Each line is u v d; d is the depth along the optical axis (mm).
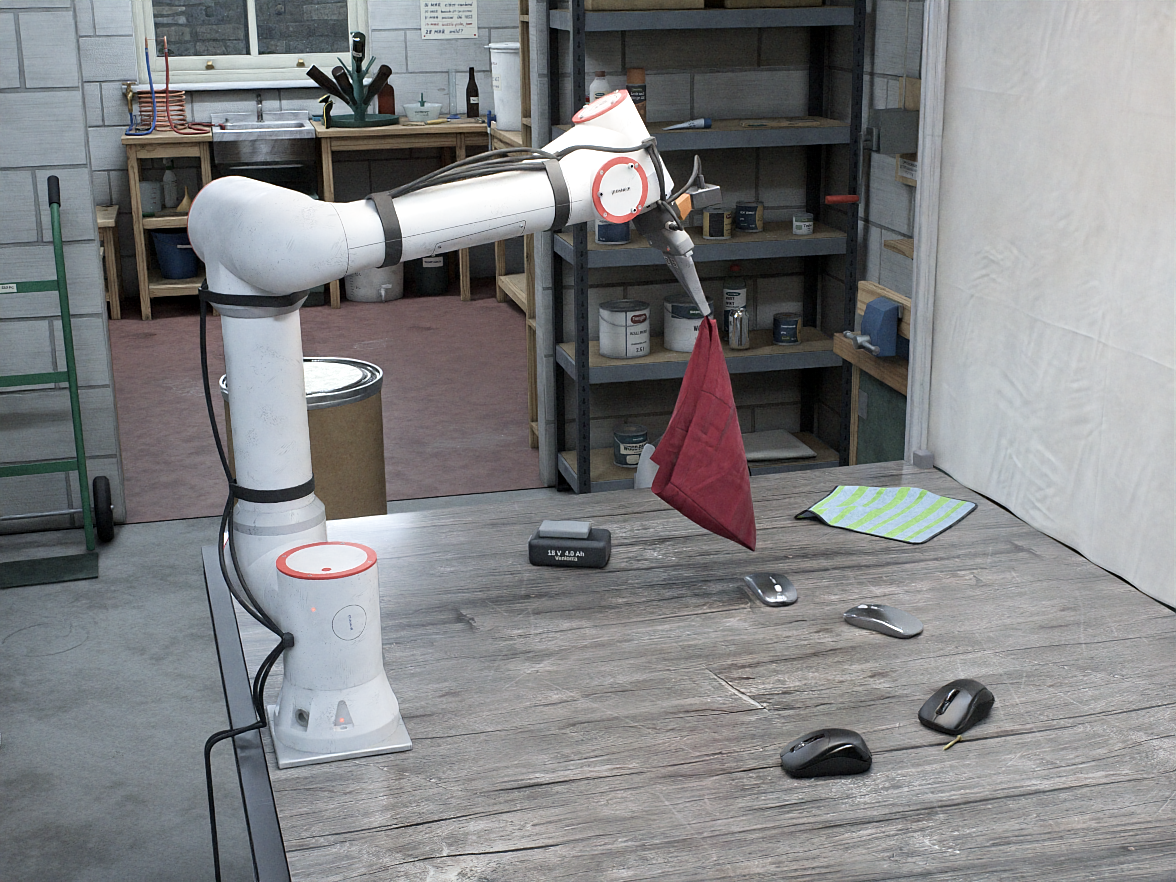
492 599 2315
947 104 2724
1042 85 2444
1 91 4643
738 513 2241
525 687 2034
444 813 1736
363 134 7948
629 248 4833
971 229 2684
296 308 1876
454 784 1796
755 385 5454
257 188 1800
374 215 1762
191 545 4881
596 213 1913
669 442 2176
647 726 1926
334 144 7952
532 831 1698
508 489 5357
